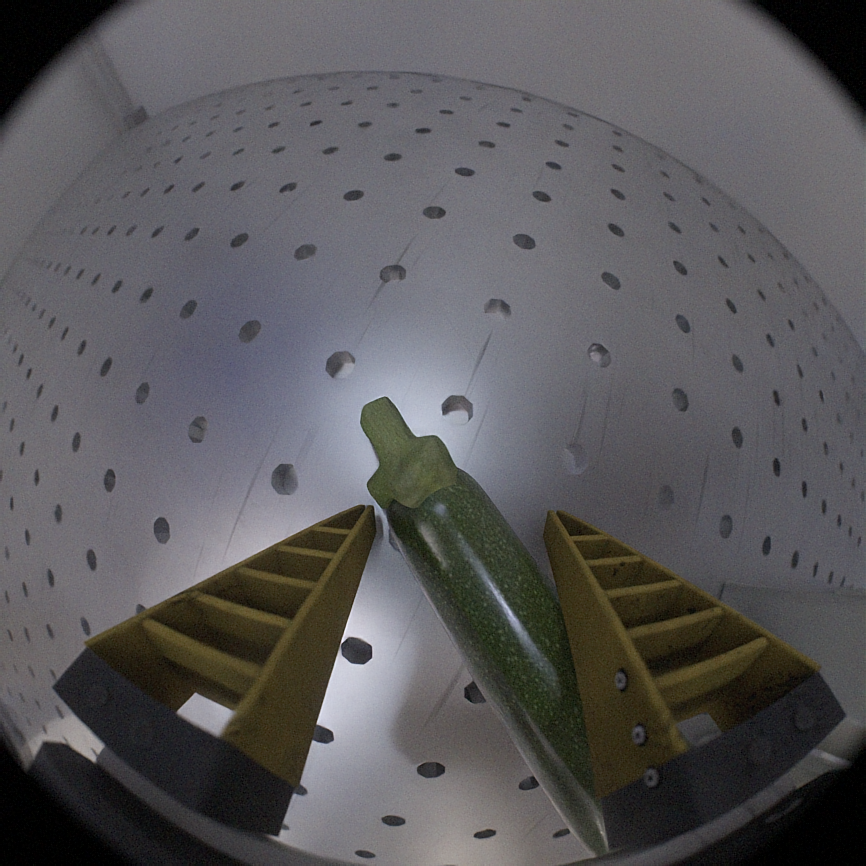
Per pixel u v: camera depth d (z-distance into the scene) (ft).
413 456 0.281
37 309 0.443
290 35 0.518
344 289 0.442
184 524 0.354
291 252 0.459
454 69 0.668
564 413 0.410
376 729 0.303
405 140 0.555
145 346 0.414
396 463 0.293
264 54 0.598
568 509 0.382
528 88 0.669
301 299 0.437
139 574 0.328
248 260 0.456
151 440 0.378
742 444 0.414
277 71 0.706
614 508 0.383
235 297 0.437
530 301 0.449
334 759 0.283
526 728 0.190
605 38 0.362
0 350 0.406
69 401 0.383
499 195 0.509
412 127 0.575
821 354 0.506
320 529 0.268
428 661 0.332
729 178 0.582
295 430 0.392
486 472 0.389
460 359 0.422
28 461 0.342
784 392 0.451
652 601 0.174
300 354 0.416
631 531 0.377
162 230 0.485
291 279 0.446
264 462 0.380
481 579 0.253
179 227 0.485
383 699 0.316
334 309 0.434
